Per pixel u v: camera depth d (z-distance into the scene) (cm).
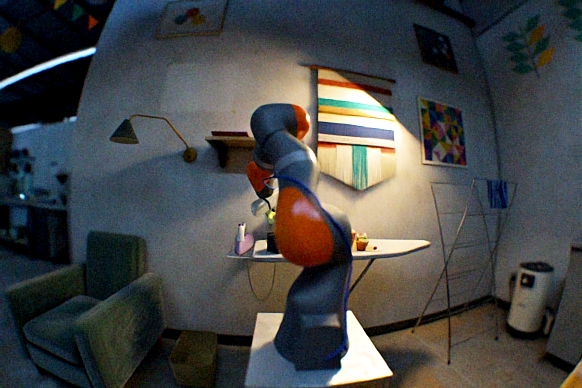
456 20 174.4
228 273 140.2
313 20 152.5
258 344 57.0
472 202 164.7
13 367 40.4
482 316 143.7
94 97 130.7
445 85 165.3
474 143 167.2
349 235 56.5
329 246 51.2
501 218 166.4
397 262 153.8
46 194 251.8
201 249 138.7
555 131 101.7
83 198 128.3
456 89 167.0
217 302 138.6
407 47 161.9
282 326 56.7
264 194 111.3
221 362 117.0
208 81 142.1
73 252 125.3
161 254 135.3
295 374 44.4
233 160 142.8
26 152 243.0
